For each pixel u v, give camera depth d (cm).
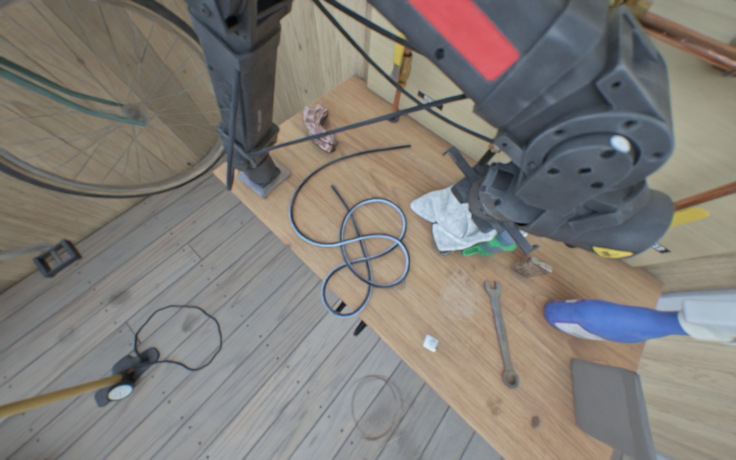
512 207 18.7
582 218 16.2
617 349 38.6
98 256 115.5
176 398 95.4
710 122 26.1
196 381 98.0
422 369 35.8
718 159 27.6
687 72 24.9
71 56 78.6
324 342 106.6
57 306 105.9
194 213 127.3
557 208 15.4
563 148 12.2
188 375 98.8
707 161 28.3
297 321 109.3
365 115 55.9
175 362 99.4
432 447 94.2
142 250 117.9
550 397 35.4
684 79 25.3
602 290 42.4
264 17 16.6
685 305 23.3
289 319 109.5
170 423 92.2
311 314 110.9
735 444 61.8
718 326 21.5
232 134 21.6
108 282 111.1
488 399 34.8
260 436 92.4
